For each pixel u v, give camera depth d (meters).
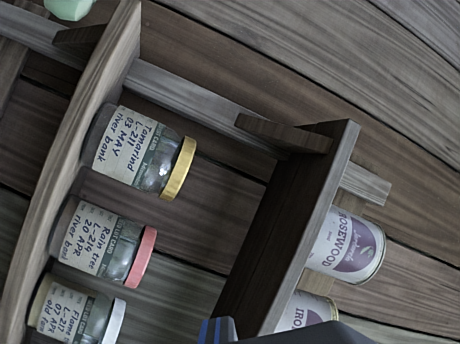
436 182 0.718
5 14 0.445
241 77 0.603
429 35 0.696
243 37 0.599
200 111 0.524
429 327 0.747
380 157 0.677
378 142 0.674
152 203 0.580
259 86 0.611
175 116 0.581
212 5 0.583
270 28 0.609
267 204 0.565
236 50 0.598
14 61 0.475
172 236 0.590
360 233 0.477
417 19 0.686
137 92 0.506
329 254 0.462
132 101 0.563
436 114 0.708
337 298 0.673
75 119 0.330
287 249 0.444
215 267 0.611
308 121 0.636
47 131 0.533
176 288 0.597
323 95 0.641
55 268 0.547
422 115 0.698
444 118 0.714
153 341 0.593
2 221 0.522
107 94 0.408
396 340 0.722
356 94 0.656
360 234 0.476
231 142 0.605
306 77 0.643
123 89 0.534
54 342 0.550
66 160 0.332
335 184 0.432
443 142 0.717
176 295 0.598
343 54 0.645
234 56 0.598
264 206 0.573
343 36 0.644
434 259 0.804
